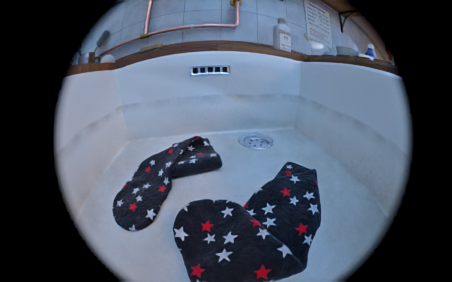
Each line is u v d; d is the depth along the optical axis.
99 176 0.164
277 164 0.239
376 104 0.122
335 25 0.393
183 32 0.366
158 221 0.126
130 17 0.250
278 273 0.064
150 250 0.087
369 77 0.122
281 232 0.107
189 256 0.088
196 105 0.320
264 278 0.062
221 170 0.225
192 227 0.117
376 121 0.127
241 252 0.087
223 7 0.337
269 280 0.061
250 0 0.329
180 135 0.344
